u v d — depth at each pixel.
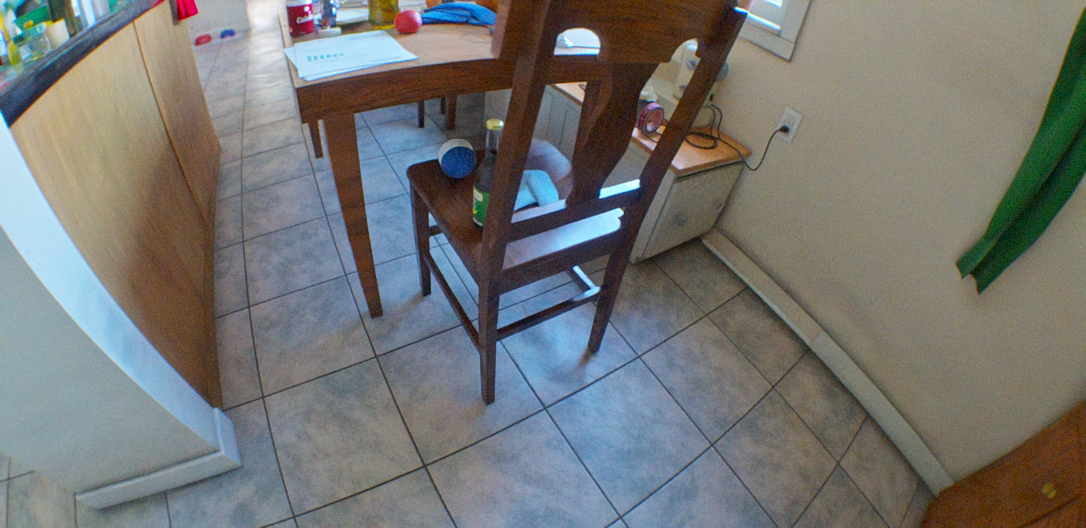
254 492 0.760
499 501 0.845
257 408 0.914
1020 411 0.541
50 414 0.404
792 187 1.175
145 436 0.577
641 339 1.220
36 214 0.313
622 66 0.498
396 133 1.977
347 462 0.862
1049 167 0.377
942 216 0.737
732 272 1.489
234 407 0.903
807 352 1.229
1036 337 0.503
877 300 0.984
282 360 1.028
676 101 1.266
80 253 0.432
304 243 1.361
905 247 0.865
